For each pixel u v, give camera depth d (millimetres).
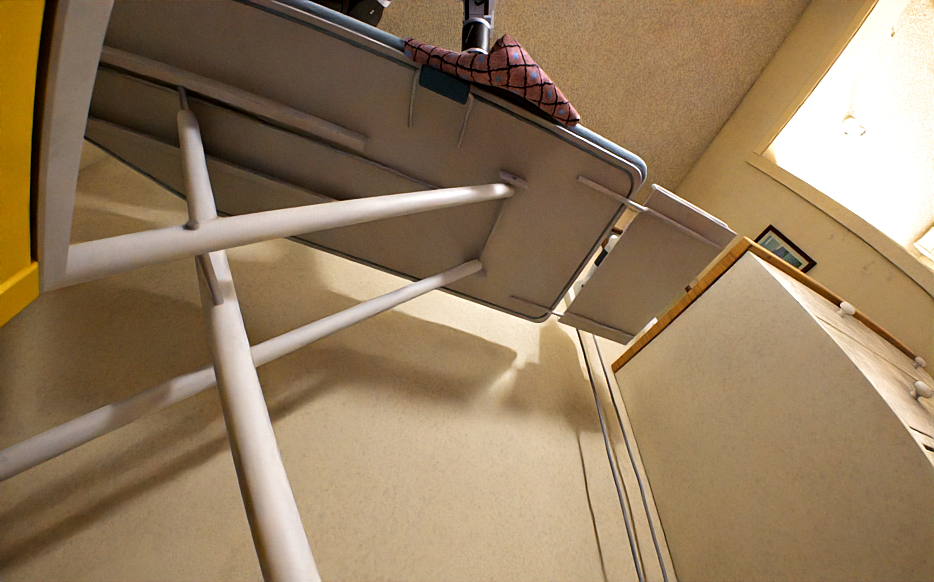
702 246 521
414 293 436
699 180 1811
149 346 445
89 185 593
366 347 597
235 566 327
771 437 423
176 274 543
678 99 1647
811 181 2454
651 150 1849
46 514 278
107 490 319
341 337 591
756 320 492
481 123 411
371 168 463
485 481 506
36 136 74
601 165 435
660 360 679
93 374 388
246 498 163
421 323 692
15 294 105
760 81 1502
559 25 1484
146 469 350
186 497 350
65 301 430
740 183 1523
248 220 206
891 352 564
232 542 340
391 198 294
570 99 1707
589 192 463
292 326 567
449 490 476
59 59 62
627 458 645
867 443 309
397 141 434
